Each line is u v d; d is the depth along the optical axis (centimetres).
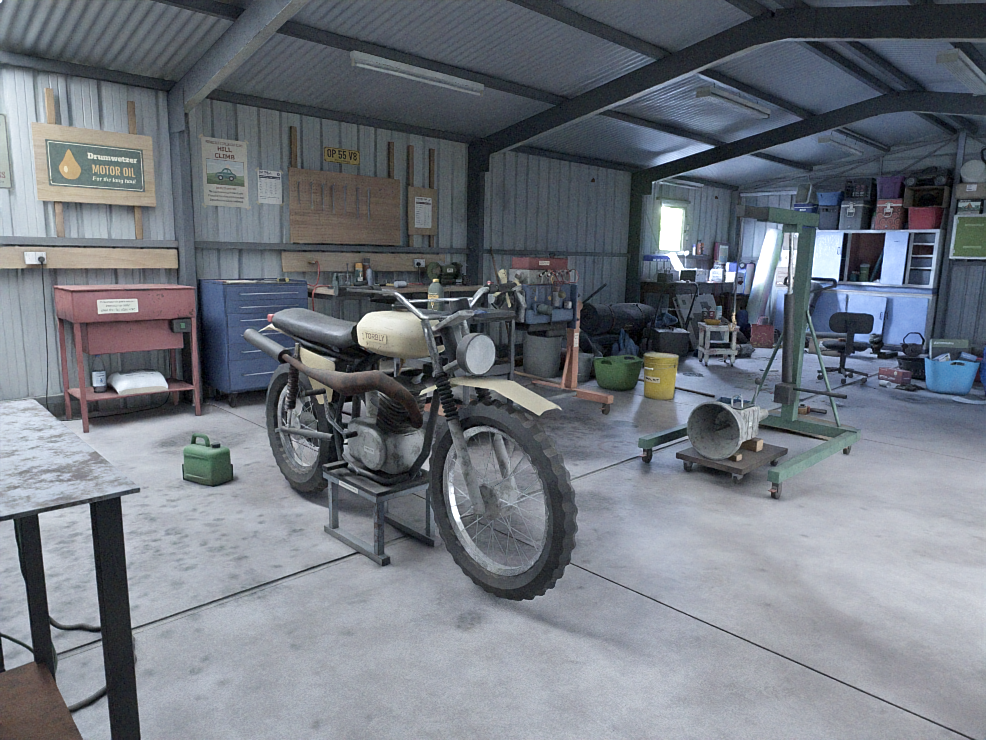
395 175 641.4
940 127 839.3
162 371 516.4
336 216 592.8
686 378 678.9
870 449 436.3
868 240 971.3
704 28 502.6
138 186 480.2
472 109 622.4
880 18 418.0
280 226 570.1
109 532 101.0
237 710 176.1
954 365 616.9
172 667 193.5
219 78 433.5
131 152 473.9
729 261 1122.5
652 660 202.5
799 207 996.8
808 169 1010.5
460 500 330.3
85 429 432.2
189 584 241.6
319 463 306.7
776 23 462.9
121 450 397.5
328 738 166.9
